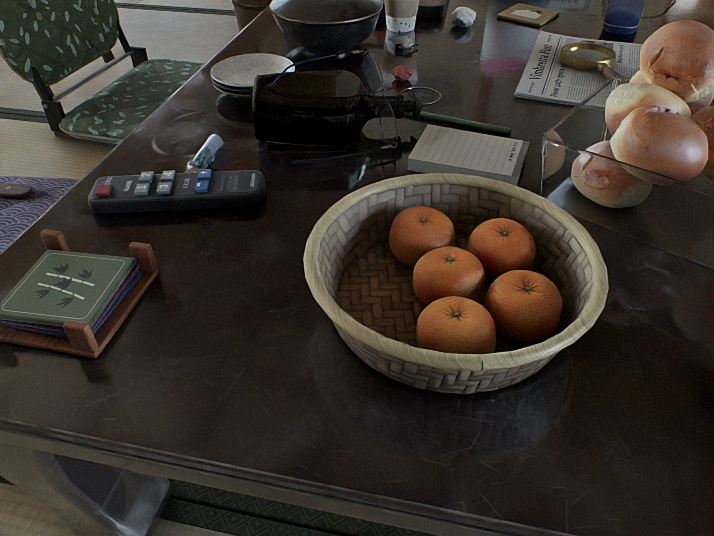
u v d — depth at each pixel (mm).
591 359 510
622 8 1111
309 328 540
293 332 536
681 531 396
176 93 928
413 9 1109
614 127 645
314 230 542
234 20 2243
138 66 1729
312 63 1018
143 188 673
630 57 1013
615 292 575
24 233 652
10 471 593
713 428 457
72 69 1568
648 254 619
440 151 750
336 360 511
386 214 614
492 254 545
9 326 534
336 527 751
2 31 1379
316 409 472
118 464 459
